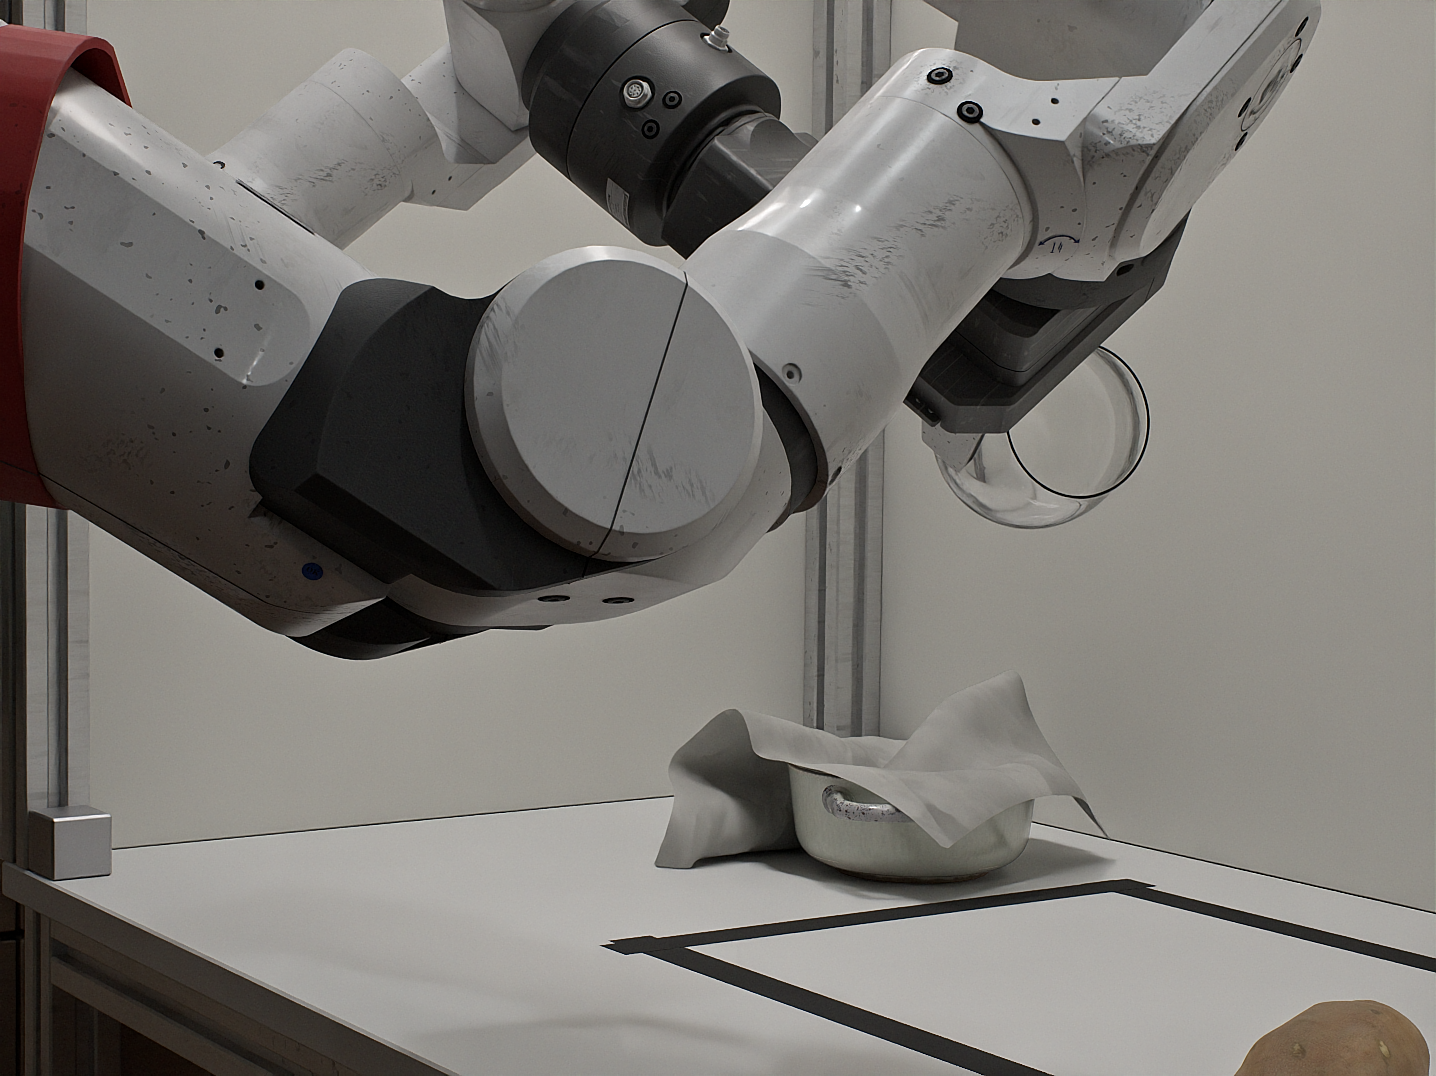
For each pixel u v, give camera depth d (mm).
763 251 716
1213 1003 1267
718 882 1548
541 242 1773
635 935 1401
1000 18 814
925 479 1855
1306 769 1565
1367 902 1515
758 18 1859
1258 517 1591
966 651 1823
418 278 1724
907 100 754
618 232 1806
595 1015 1228
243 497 628
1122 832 1697
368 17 1694
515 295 638
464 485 631
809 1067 1141
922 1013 1239
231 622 1666
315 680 1700
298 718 1695
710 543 682
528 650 1786
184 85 1628
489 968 1321
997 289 916
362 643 699
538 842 1671
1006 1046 1181
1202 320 1626
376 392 625
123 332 611
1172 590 1654
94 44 626
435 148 1137
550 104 1125
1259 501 1590
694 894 1512
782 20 1871
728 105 1115
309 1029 1242
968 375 966
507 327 633
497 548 632
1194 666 1640
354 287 642
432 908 1465
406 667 1736
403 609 722
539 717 1794
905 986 1293
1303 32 806
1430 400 1481
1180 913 1477
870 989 1286
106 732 1625
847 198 731
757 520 698
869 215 729
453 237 1737
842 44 1856
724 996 1268
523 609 705
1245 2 783
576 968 1323
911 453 1868
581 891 1517
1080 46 802
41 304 606
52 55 609
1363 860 1530
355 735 1719
